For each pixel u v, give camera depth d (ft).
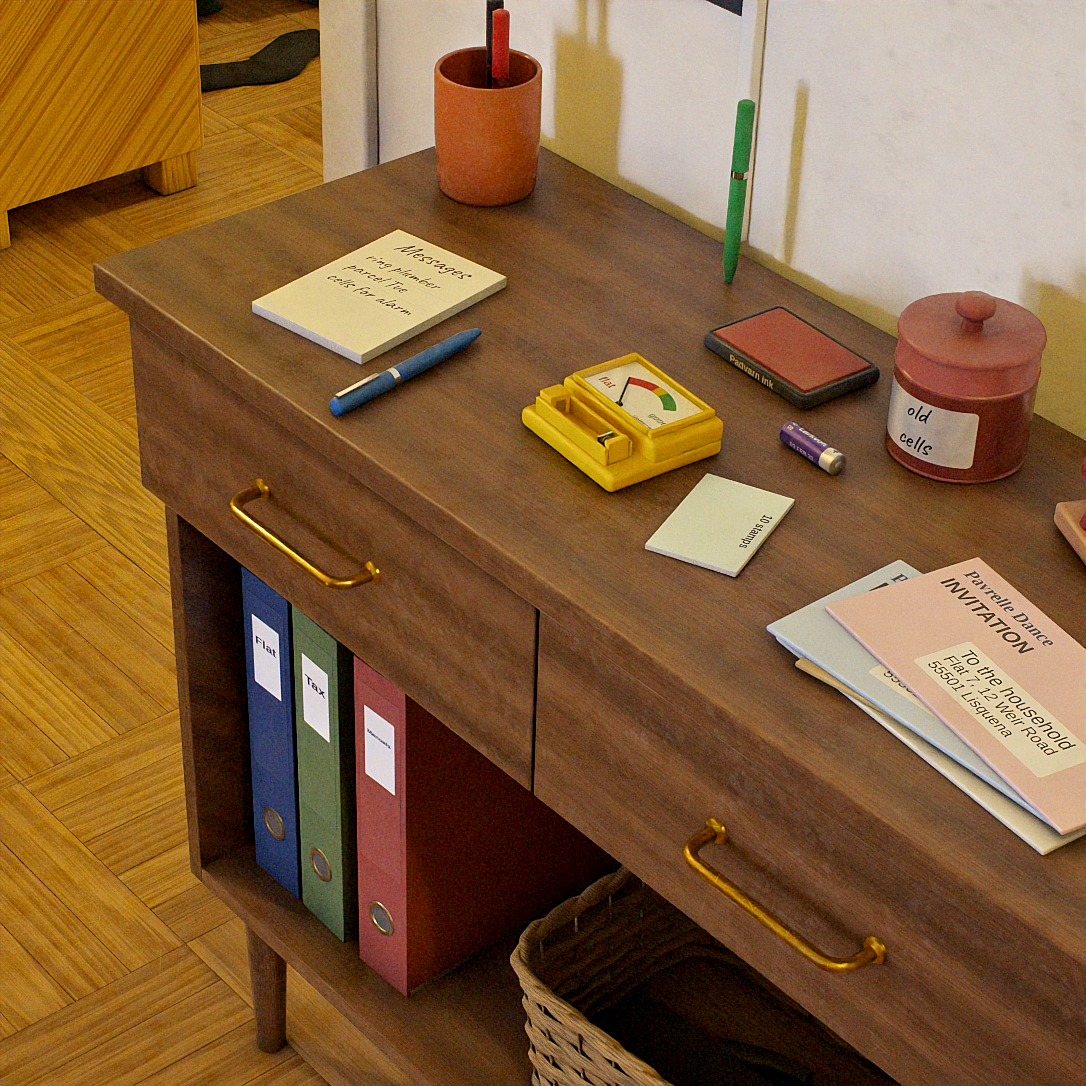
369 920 6.581
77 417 10.219
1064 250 5.279
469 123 6.019
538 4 6.343
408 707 6.042
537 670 5.152
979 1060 4.459
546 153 6.408
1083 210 5.200
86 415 10.233
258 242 5.974
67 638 9.003
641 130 6.208
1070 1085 4.288
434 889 6.455
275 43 13.262
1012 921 4.147
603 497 5.116
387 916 6.489
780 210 5.919
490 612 5.190
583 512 5.069
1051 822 4.260
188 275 5.833
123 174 12.022
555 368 5.531
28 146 11.179
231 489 5.883
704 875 4.722
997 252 5.429
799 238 5.903
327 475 5.510
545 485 5.147
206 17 13.584
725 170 6.019
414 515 5.157
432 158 6.367
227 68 12.972
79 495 9.753
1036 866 4.231
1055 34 5.090
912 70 5.431
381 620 5.556
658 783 4.935
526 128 6.064
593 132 6.357
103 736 8.556
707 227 6.146
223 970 7.654
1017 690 4.552
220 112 12.614
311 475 5.565
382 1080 7.303
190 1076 7.296
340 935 6.746
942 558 4.969
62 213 11.677
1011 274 5.421
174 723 8.624
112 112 11.397
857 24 5.508
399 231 5.983
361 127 7.068
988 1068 4.447
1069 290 5.309
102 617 9.112
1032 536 5.041
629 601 4.823
